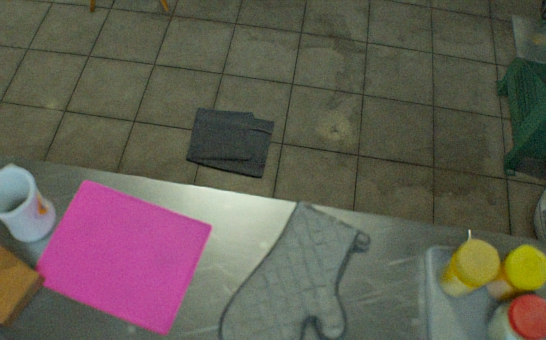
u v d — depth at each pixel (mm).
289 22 2353
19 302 809
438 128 2091
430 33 2350
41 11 2361
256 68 2215
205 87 2159
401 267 888
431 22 2390
